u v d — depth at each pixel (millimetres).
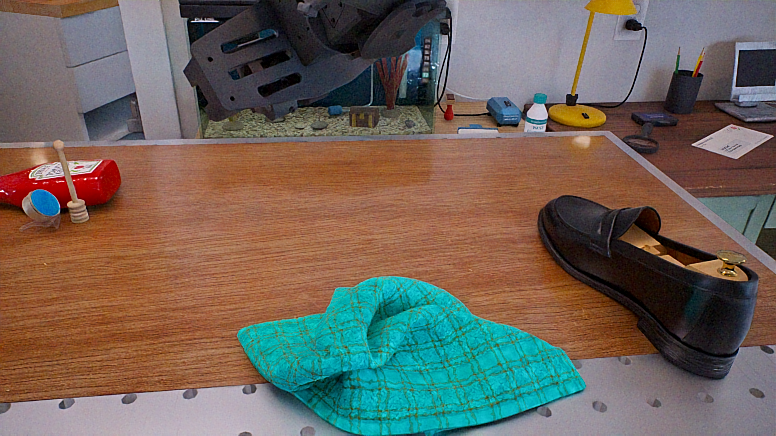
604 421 475
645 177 898
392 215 766
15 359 514
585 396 499
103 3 1896
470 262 674
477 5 1456
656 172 918
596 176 895
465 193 830
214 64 317
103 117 2262
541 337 562
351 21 299
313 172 875
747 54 1551
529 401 480
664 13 1544
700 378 522
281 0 333
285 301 599
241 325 564
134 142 957
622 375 522
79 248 673
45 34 1804
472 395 480
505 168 911
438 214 773
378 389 464
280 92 337
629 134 1424
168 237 701
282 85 355
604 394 502
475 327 514
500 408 471
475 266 667
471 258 681
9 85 1955
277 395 489
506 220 764
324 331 468
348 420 455
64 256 658
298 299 603
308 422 465
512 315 591
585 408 487
